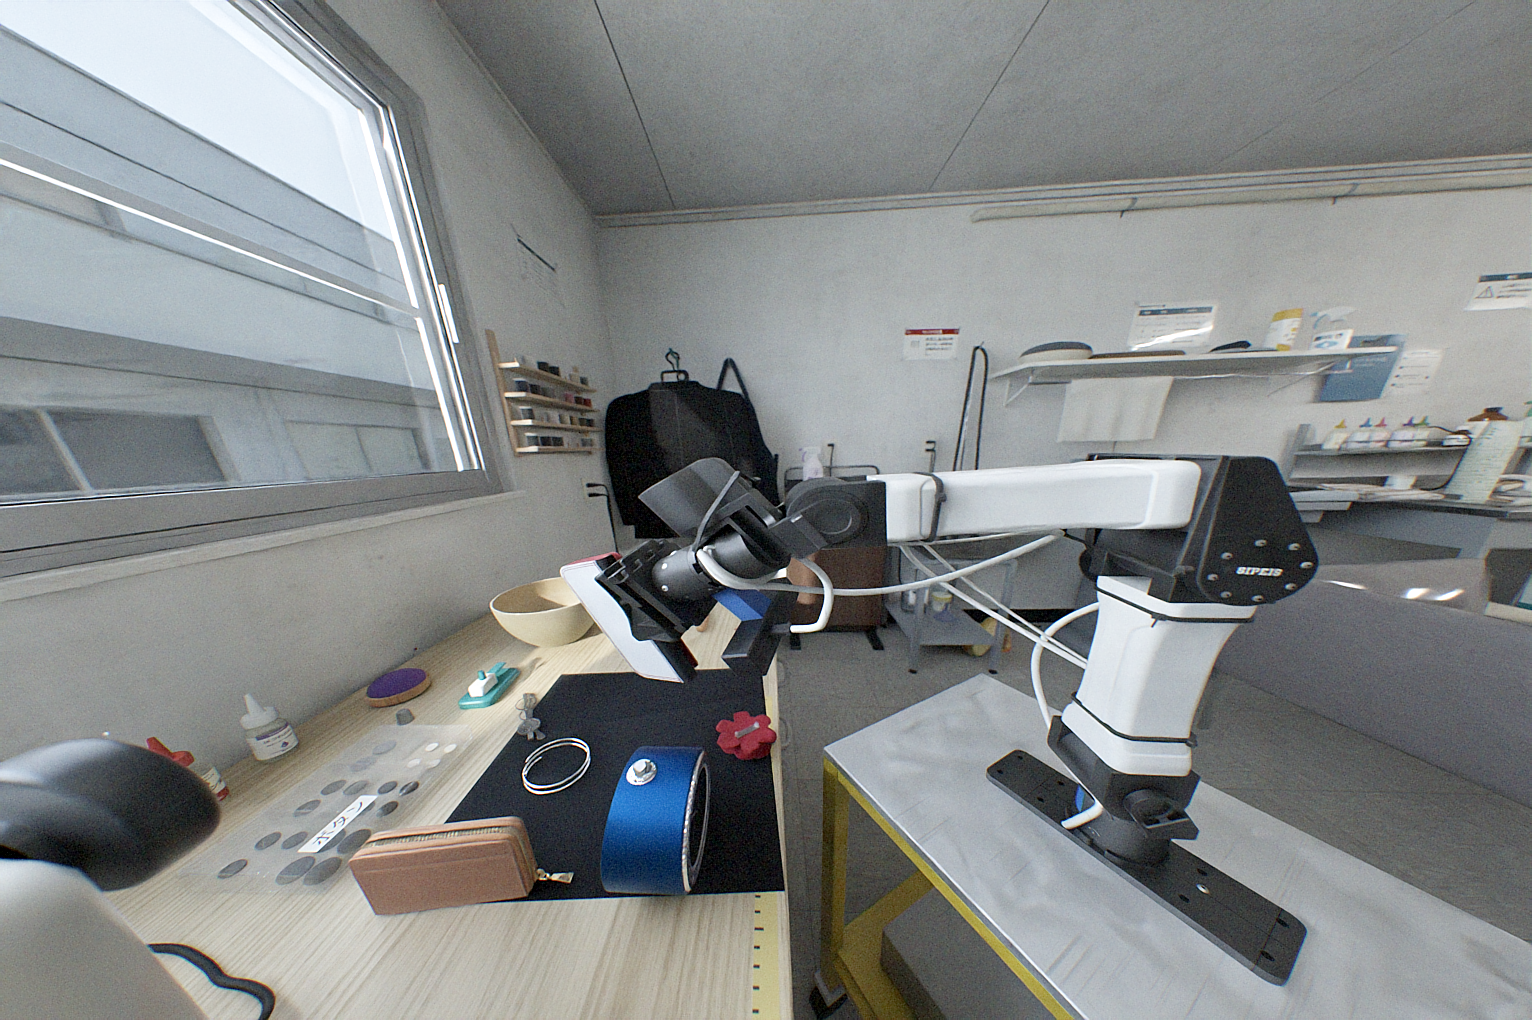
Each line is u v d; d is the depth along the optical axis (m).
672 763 0.312
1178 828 0.296
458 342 0.835
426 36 0.766
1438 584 0.991
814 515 0.242
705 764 0.345
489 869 0.279
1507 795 0.724
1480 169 1.322
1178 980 0.263
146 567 0.393
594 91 0.982
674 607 0.314
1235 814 0.376
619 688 0.551
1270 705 1.308
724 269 1.541
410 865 0.271
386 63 0.681
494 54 0.884
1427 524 1.290
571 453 1.281
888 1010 0.515
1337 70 0.984
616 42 0.866
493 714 0.504
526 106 1.018
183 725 0.422
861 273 1.521
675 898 0.291
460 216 0.838
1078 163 1.289
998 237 1.462
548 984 0.246
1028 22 0.850
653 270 1.555
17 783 0.144
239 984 0.246
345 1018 0.234
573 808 0.367
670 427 1.427
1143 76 0.985
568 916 0.282
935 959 0.506
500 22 0.819
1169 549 0.249
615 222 1.496
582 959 0.258
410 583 0.693
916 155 1.232
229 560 0.462
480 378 0.904
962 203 1.425
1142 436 1.473
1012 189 1.405
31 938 0.117
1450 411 1.567
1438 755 0.791
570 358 1.295
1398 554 1.756
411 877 0.274
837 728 1.260
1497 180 1.307
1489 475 1.272
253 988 0.243
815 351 1.617
